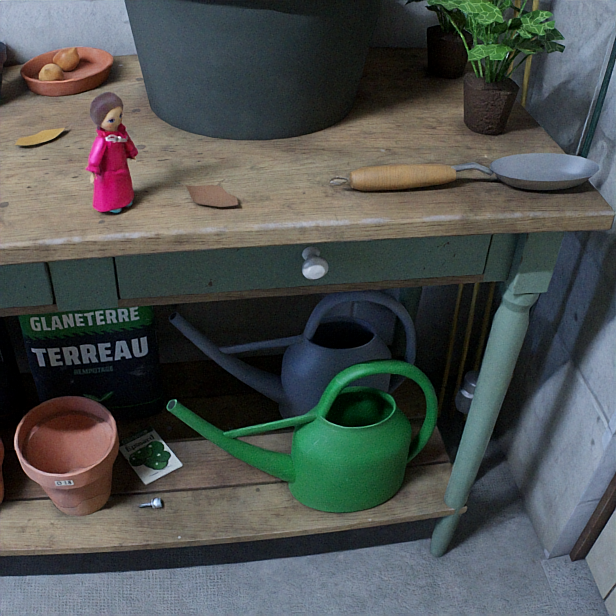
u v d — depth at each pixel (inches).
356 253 36.06
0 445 47.26
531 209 33.60
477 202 33.77
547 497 56.09
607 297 46.29
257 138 37.33
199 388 60.14
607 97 43.52
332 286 37.35
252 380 55.30
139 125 38.43
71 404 50.41
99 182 30.61
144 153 36.03
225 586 53.87
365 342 57.91
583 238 48.80
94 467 45.73
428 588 54.27
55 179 33.94
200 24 32.51
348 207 32.84
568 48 47.47
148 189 33.40
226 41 32.99
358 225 32.19
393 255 36.51
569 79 48.02
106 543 48.32
